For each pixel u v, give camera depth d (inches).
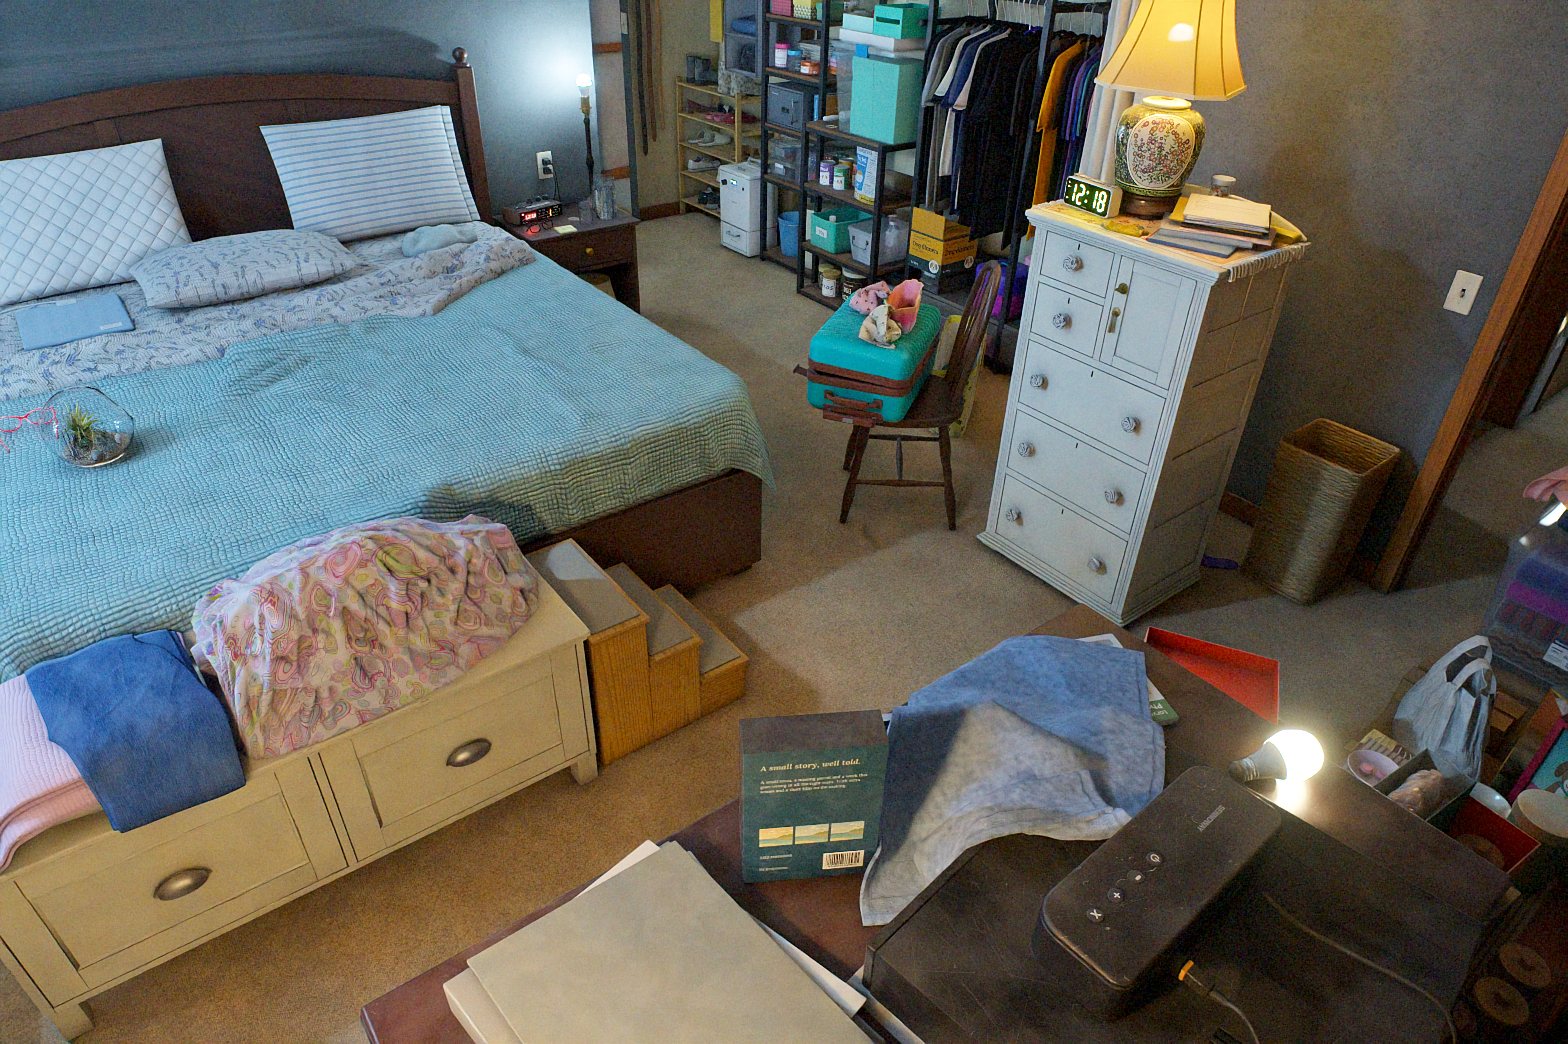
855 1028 33.17
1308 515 115.48
